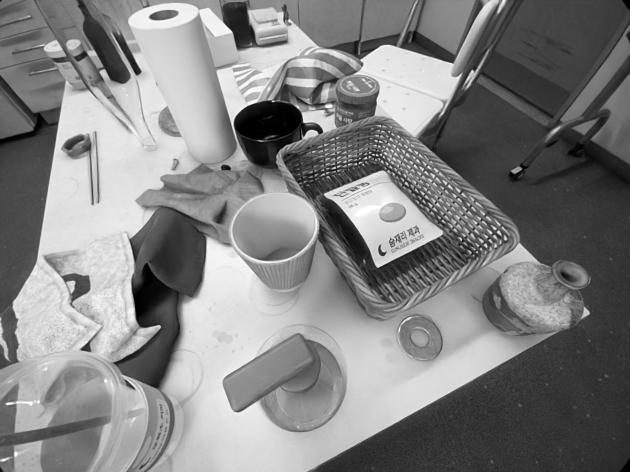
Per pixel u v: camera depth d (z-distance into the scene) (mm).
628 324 1064
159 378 320
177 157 555
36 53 1573
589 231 1309
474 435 884
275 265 290
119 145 581
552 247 1265
